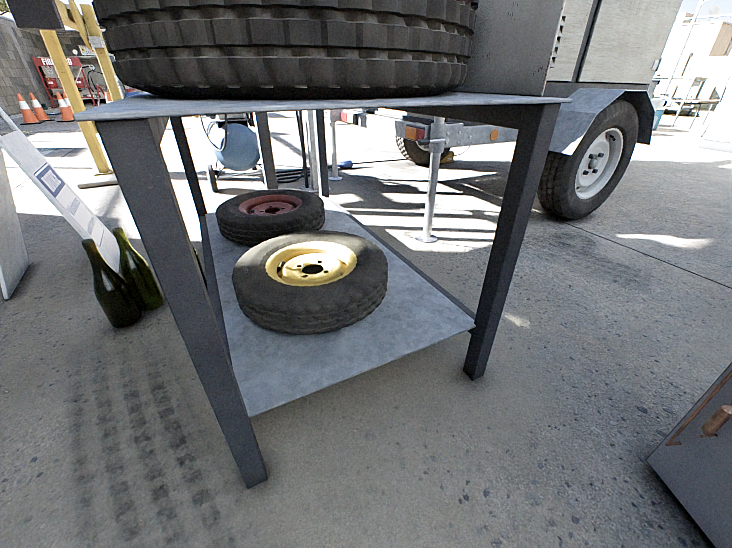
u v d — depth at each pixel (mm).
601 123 1419
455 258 1363
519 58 531
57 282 1188
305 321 686
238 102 341
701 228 1664
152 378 809
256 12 313
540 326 990
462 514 558
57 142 3898
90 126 2284
